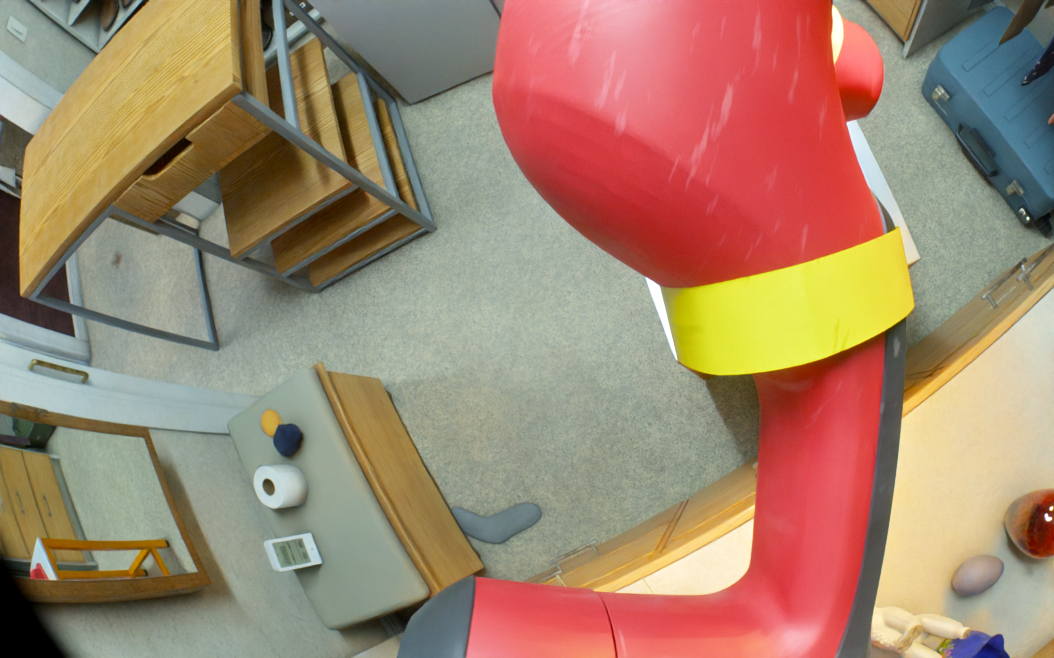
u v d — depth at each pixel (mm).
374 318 1861
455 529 1548
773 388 215
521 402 1725
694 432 1635
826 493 188
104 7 1483
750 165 168
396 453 1541
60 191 1035
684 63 161
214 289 1996
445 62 1889
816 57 179
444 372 1781
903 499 714
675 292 205
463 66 1941
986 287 1471
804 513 193
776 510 210
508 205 1892
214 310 1972
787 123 171
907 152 1751
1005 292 1108
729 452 1605
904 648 532
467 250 1873
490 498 1659
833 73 190
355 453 1338
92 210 986
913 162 1740
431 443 1727
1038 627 601
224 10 1042
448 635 162
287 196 1480
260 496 1184
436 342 1810
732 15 163
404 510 1383
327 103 1538
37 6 1135
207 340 1944
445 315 1828
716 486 1356
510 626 169
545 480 1654
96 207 989
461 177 1943
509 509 1635
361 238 1871
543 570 1579
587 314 1767
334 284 1915
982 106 1515
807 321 175
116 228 2198
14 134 2206
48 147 1103
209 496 1207
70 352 1893
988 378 737
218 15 1042
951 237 1663
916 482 717
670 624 187
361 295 1889
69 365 967
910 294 202
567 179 180
